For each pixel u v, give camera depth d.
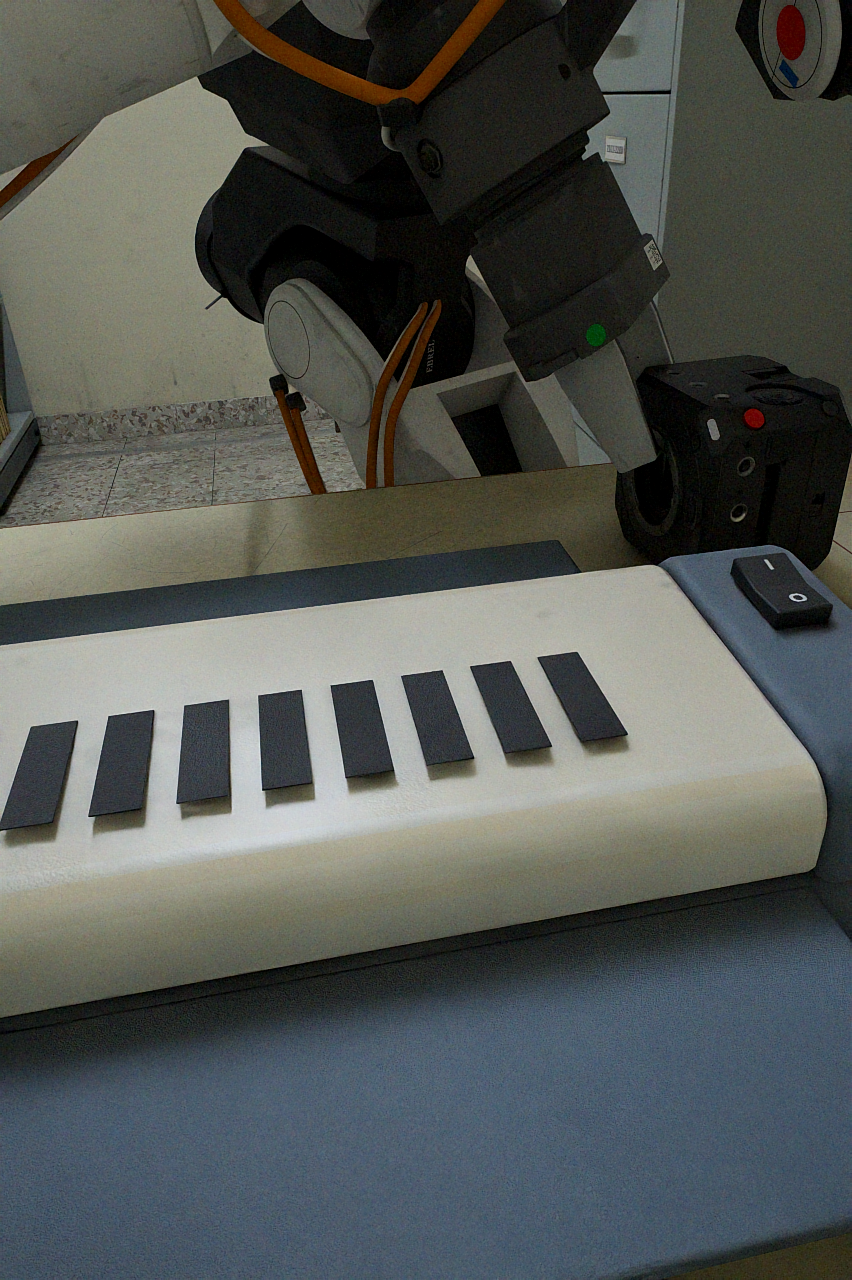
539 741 0.224
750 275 1.488
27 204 2.645
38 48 0.323
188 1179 0.175
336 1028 0.202
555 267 0.385
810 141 1.396
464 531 0.510
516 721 0.231
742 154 1.387
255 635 0.270
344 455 2.820
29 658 0.263
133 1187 0.174
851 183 1.441
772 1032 0.197
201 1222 0.168
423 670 0.255
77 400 2.957
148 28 0.336
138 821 0.210
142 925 0.196
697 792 0.216
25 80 0.326
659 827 0.213
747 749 0.225
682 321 1.507
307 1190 0.172
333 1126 0.183
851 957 0.213
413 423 0.641
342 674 0.254
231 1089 0.190
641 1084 0.188
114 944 0.196
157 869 0.199
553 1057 0.194
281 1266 0.161
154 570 0.482
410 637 0.268
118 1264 0.163
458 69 0.356
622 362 0.402
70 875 0.198
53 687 0.252
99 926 0.194
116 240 2.738
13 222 2.662
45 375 2.898
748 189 1.416
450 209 0.394
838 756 0.223
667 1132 0.179
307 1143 0.180
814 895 0.230
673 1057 0.193
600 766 0.222
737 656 0.259
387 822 0.208
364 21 0.381
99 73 0.339
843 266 1.510
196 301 2.870
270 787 0.213
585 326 0.380
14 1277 0.161
